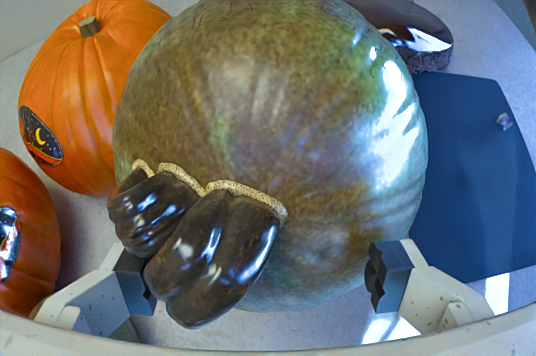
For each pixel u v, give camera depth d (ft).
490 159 1.455
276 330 1.178
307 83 0.283
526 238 1.251
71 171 1.030
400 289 0.294
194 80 0.294
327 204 0.308
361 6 1.666
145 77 0.323
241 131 0.289
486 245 1.258
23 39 2.059
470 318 0.210
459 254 1.253
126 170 0.355
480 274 1.203
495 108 1.609
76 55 0.908
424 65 1.503
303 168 0.295
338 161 0.296
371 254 0.331
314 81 0.284
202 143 0.298
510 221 1.298
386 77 0.308
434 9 2.066
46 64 0.910
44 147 0.942
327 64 0.286
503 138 1.513
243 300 0.389
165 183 0.282
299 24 0.294
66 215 1.411
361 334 1.153
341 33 0.298
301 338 1.161
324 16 0.303
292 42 0.287
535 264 1.186
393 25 1.550
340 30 0.300
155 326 1.189
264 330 1.180
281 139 0.289
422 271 0.276
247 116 0.287
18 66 2.031
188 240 0.230
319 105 0.286
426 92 1.652
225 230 0.251
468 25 2.000
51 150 0.949
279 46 0.286
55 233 1.140
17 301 0.852
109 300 0.273
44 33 2.115
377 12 1.632
